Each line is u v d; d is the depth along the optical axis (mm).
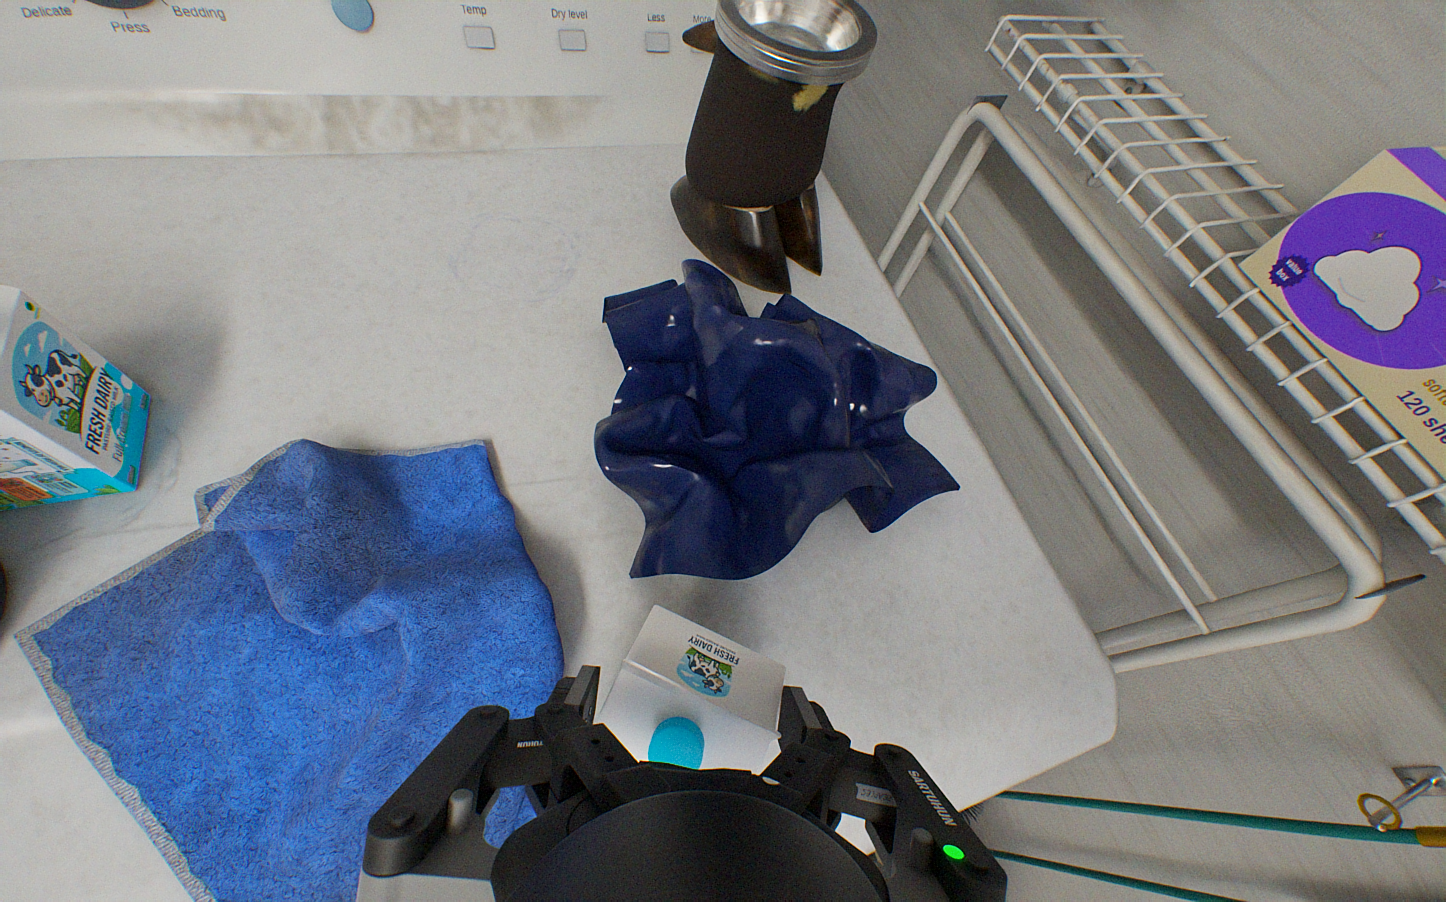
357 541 281
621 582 325
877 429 401
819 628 332
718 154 387
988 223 624
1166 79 444
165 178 402
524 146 482
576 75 481
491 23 443
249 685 259
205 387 336
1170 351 413
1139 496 483
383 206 425
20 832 234
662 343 380
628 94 501
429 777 136
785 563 348
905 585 355
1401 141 341
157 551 287
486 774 164
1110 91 429
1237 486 451
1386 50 339
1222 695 494
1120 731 594
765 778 140
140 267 365
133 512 297
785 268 440
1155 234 375
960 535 379
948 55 631
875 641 335
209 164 414
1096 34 477
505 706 260
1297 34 373
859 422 371
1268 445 373
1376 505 381
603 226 456
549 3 449
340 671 260
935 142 673
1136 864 610
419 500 316
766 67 329
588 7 459
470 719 165
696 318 314
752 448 378
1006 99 575
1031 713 332
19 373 247
